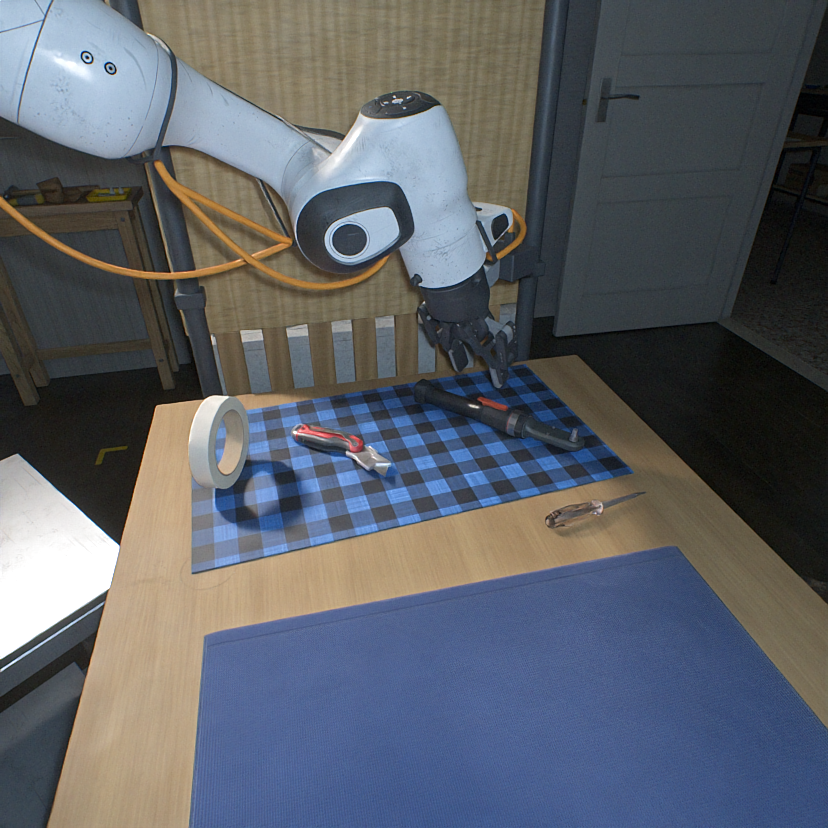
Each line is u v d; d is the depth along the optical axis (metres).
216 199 0.842
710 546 0.642
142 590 0.599
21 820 0.879
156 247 2.330
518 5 0.796
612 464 0.762
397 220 0.539
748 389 2.385
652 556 0.624
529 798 0.429
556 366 0.988
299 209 0.535
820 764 0.447
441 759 0.453
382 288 0.970
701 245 2.691
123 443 2.113
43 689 1.054
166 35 0.729
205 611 0.577
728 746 0.459
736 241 2.698
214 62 0.755
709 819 0.417
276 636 0.546
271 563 0.628
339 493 0.719
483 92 0.844
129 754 0.463
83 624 0.717
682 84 2.280
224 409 0.693
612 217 2.536
